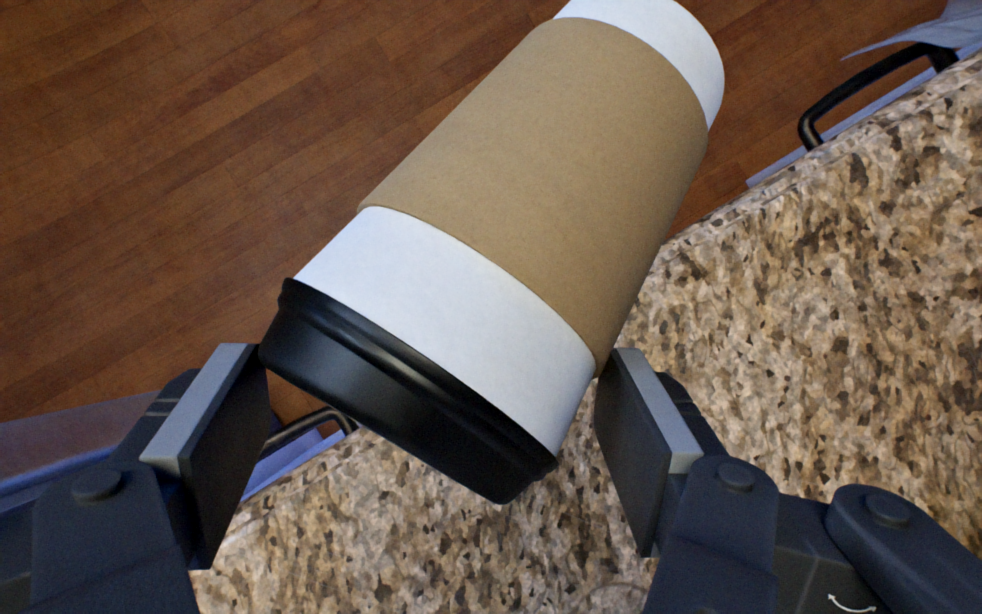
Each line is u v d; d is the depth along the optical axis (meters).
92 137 1.195
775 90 1.229
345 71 1.209
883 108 0.314
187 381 0.112
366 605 0.292
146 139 1.198
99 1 1.199
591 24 0.122
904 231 0.301
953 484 0.300
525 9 1.219
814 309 0.299
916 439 0.300
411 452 0.098
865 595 0.083
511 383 0.101
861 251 0.300
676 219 1.221
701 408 0.297
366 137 1.208
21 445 0.599
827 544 0.085
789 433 0.298
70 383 1.188
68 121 1.195
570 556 0.295
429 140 0.121
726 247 0.299
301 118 1.205
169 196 1.197
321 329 0.100
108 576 0.063
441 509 0.294
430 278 0.100
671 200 0.125
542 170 0.108
